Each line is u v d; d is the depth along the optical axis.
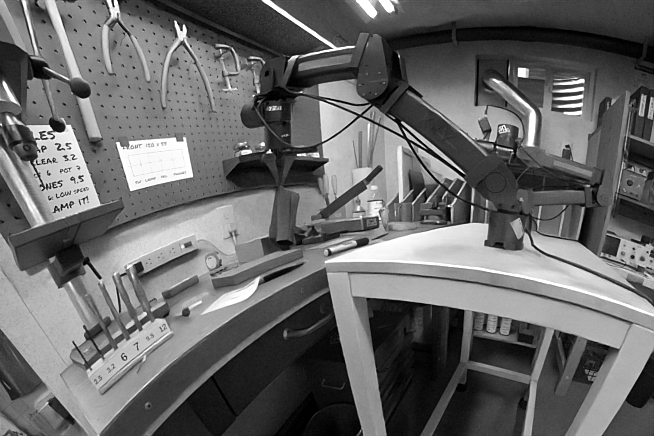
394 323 1.129
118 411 0.122
